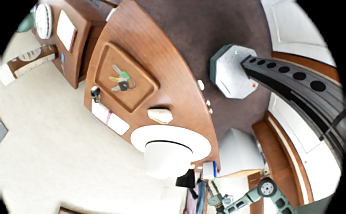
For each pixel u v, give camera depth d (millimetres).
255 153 823
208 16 223
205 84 777
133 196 316
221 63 395
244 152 834
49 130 99
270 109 572
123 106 172
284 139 349
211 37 378
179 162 240
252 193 174
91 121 267
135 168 398
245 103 760
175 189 619
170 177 618
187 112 172
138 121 231
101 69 108
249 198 172
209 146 254
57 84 118
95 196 176
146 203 353
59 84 127
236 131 1109
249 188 994
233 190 1339
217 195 335
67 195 88
